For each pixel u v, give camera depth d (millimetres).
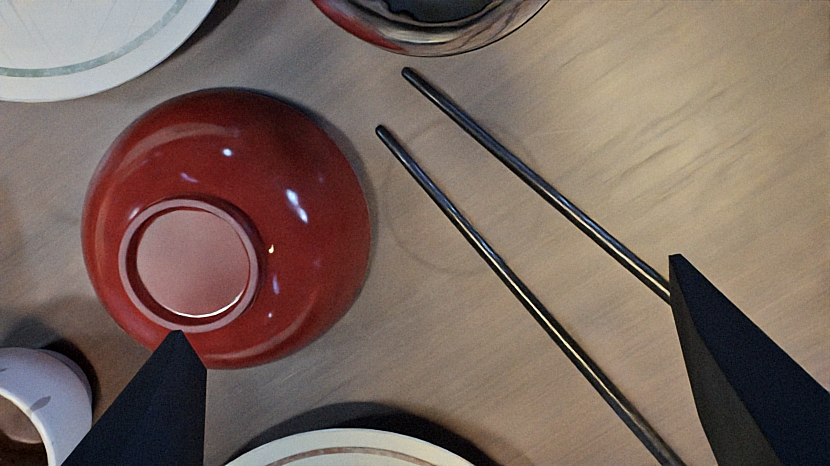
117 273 317
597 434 364
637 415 354
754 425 93
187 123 320
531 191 344
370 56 337
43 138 357
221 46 342
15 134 357
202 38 342
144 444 113
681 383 356
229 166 309
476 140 337
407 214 350
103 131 354
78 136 355
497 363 361
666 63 328
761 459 94
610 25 327
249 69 343
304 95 343
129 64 327
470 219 348
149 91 348
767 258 341
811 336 347
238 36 340
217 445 381
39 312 374
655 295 349
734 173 335
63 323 374
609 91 332
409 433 372
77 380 358
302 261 316
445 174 345
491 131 340
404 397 369
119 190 315
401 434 373
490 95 336
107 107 351
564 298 352
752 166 334
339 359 367
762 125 330
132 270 314
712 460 362
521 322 356
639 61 329
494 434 369
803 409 92
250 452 357
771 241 340
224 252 311
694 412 358
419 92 339
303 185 318
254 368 372
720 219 340
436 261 354
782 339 348
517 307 355
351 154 347
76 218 363
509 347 359
